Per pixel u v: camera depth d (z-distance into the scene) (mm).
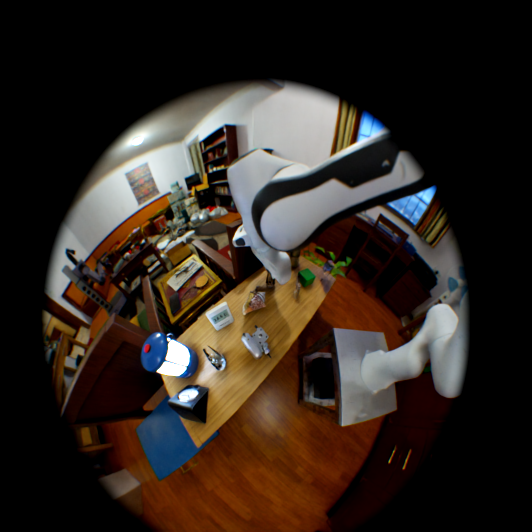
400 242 584
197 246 767
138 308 1319
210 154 1666
